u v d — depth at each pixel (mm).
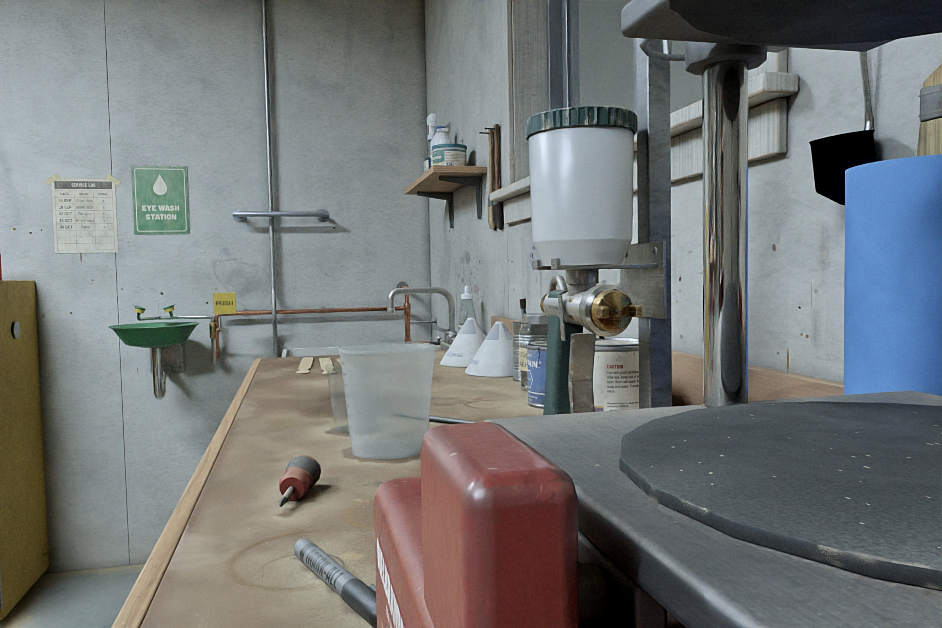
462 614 144
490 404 1137
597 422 275
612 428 264
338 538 567
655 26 254
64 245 2669
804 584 131
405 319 2851
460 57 2337
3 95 2602
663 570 144
